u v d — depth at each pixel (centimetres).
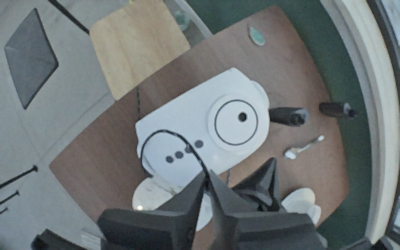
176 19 87.2
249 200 15.7
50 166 27.8
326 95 30.9
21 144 94.0
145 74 54.4
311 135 31.7
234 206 6.8
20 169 96.3
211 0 61.8
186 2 83.6
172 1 92.1
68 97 94.5
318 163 33.0
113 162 28.9
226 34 27.5
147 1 50.5
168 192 29.9
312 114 31.1
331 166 33.8
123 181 29.5
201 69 28.0
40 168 98.5
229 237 5.3
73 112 96.3
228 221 5.5
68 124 96.9
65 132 98.3
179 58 27.5
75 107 96.0
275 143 31.0
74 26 87.6
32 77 87.8
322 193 34.7
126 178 29.5
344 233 59.3
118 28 51.1
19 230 103.9
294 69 29.4
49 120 94.9
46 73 89.2
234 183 31.4
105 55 52.1
